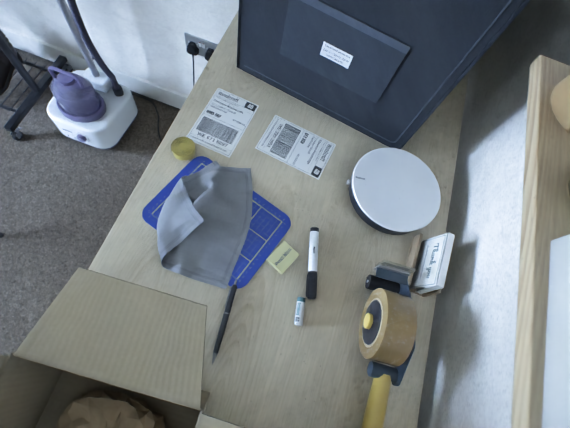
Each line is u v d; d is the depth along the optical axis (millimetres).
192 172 680
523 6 446
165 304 411
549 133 381
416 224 668
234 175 690
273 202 685
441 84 589
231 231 647
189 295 597
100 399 473
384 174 699
